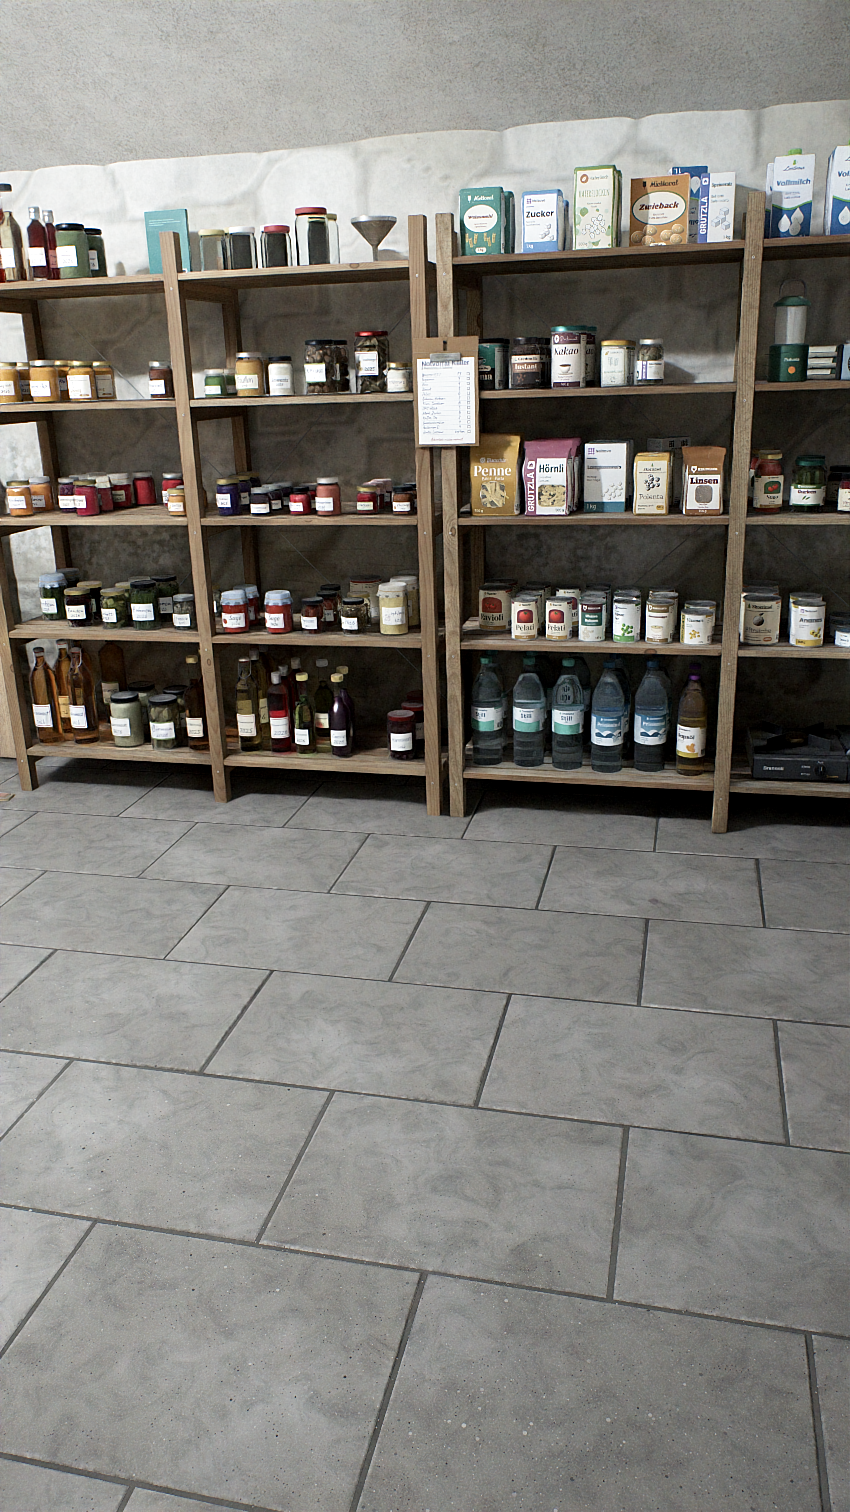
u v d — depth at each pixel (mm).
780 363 2705
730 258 2851
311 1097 2012
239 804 3403
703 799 3317
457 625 3059
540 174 3042
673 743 3390
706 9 2623
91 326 3470
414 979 2389
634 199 2740
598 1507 1271
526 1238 1669
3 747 3863
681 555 3276
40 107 3128
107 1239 1694
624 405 3186
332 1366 1464
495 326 3192
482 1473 1315
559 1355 1468
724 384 2728
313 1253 1657
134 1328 1533
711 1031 2168
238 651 3712
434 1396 1415
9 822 3323
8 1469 1339
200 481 3126
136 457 3573
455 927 2606
